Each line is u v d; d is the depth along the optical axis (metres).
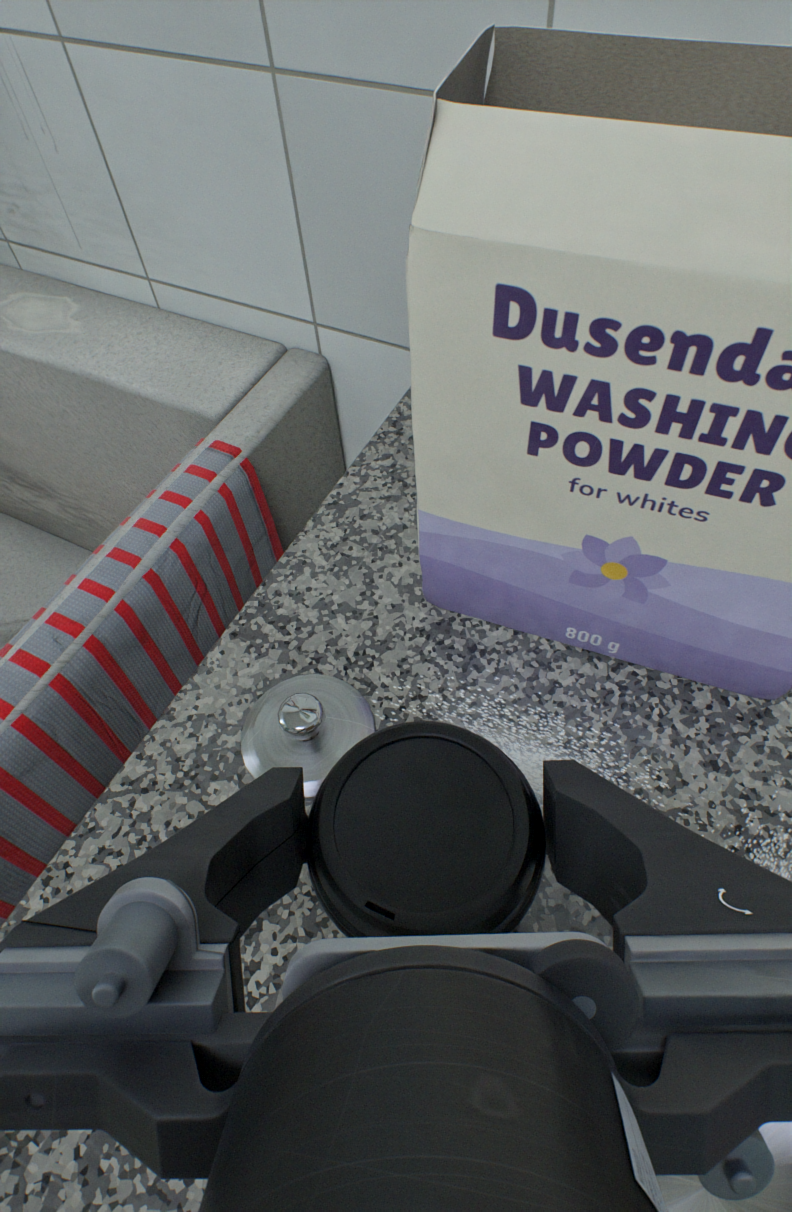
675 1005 0.111
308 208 0.428
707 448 0.221
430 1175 0.065
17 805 0.372
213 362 0.511
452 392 0.242
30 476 0.707
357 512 0.394
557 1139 0.072
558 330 0.209
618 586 0.289
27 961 0.122
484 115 0.179
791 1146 0.226
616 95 0.214
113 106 0.438
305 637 0.348
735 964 0.117
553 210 0.185
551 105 0.223
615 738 0.310
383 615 0.353
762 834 0.283
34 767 0.374
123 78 0.420
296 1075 0.082
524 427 0.242
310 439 0.528
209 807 0.301
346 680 0.333
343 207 0.417
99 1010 0.109
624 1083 0.099
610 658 0.333
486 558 0.307
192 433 0.509
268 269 0.479
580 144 0.175
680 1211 0.218
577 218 0.184
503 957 0.102
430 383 0.242
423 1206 0.062
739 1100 0.100
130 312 0.553
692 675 0.320
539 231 0.190
